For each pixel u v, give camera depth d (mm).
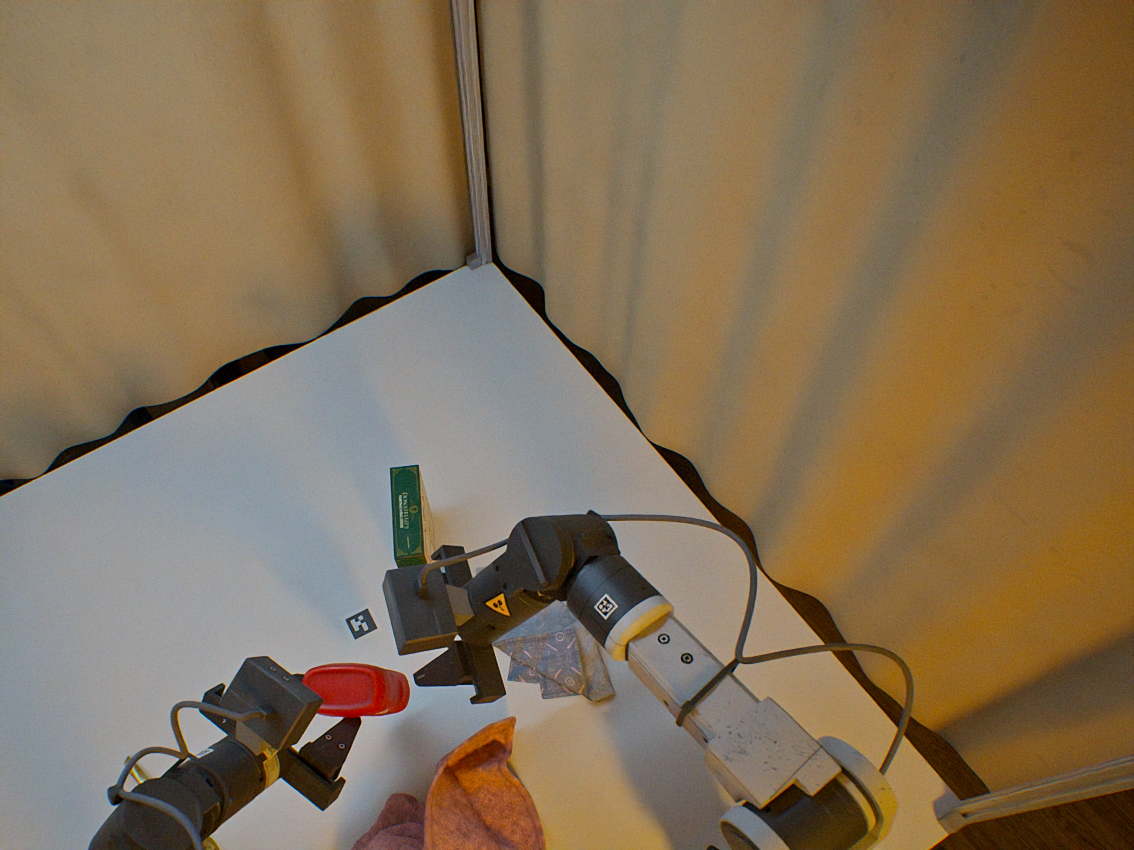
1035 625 664
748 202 709
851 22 521
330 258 1136
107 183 891
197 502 1095
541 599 607
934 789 860
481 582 629
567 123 883
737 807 478
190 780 566
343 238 1131
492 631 643
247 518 1078
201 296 1080
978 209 505
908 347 613
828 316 693
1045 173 465
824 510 821
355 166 1027
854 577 873
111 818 531
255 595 1025
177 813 491
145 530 1081
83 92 807
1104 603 592
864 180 585
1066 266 491
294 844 883
